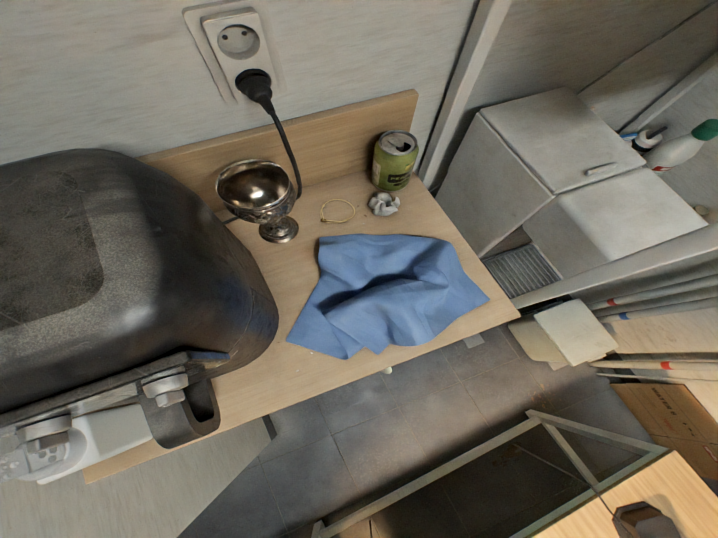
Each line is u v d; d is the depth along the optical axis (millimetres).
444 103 548
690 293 1086
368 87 476
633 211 483
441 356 1590
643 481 797
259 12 325
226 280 303
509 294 828
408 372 1558
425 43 438
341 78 444
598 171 497
